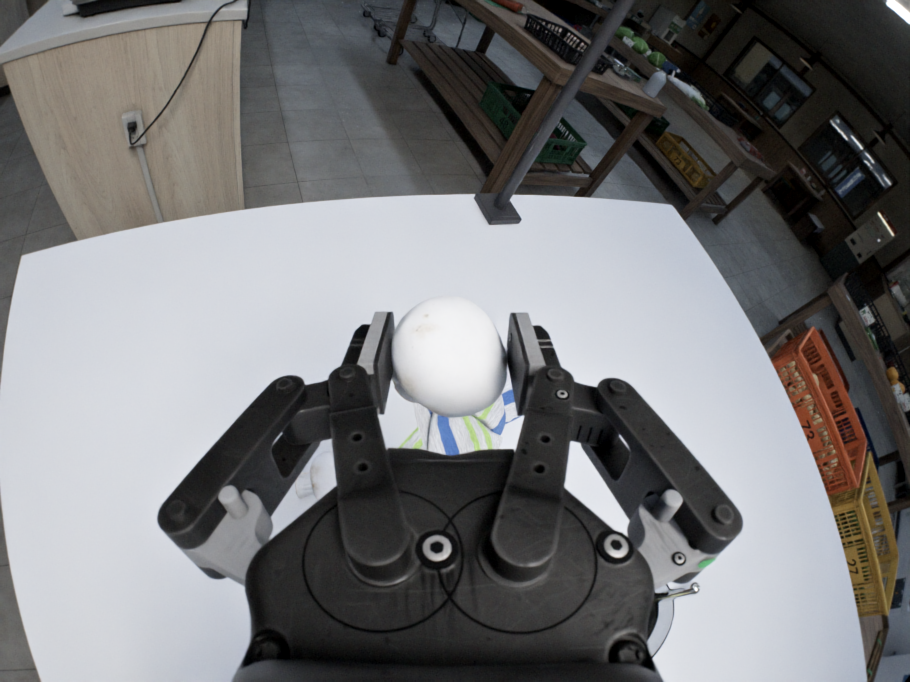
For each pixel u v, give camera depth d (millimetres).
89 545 213
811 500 553
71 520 215
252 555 69
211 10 579
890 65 1728
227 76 753
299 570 62
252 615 54
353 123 1778
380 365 124
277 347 367
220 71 731
